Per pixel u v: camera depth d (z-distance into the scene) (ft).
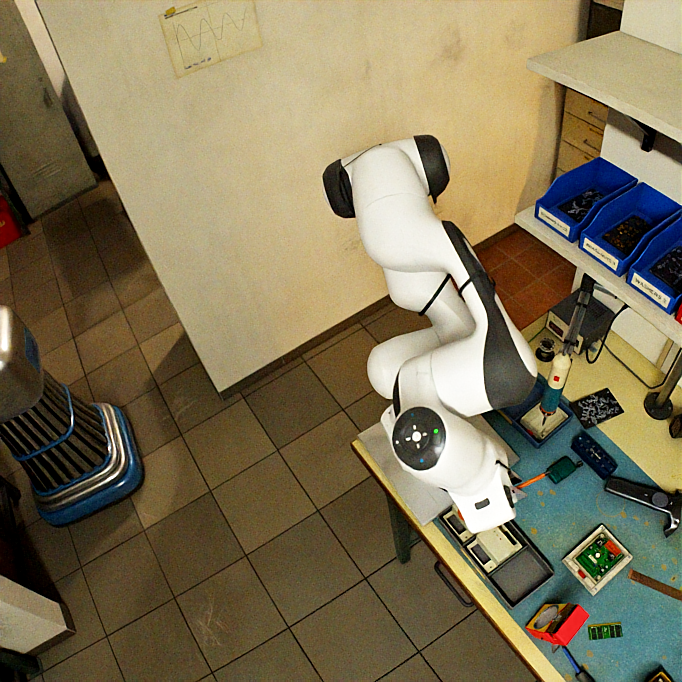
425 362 2.208
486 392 2.055
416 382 2.158
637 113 2.269
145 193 5.459
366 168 2.498
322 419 7.822
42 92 10.625
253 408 8.086
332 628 5.939
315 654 5.756
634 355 4.325
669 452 3.725
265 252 6.929
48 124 11.187
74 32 3.994
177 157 5.414
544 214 3.389
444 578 3.698
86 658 5.865
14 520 6.789
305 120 6.009
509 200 9.171
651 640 2.914
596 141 7.991
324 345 8.687
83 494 6.799
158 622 6.145
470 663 5.474
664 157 3.180
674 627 2.933
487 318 2.116
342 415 7.821
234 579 6.449
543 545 3.456
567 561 3.305
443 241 2.274
